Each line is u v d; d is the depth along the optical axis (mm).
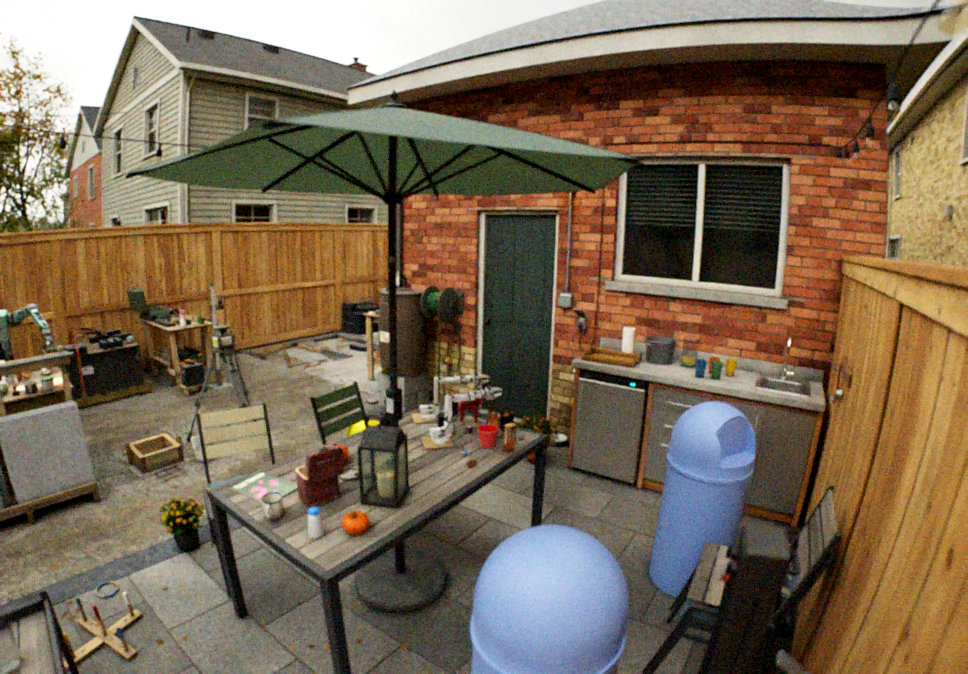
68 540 2474
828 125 2945
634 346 4092
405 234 5438
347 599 2398
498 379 5104
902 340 1230
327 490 2015
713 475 2238
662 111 3652
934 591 633
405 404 5108
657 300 3949
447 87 4559
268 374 6356
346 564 1618
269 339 7933
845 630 1105
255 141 1871
